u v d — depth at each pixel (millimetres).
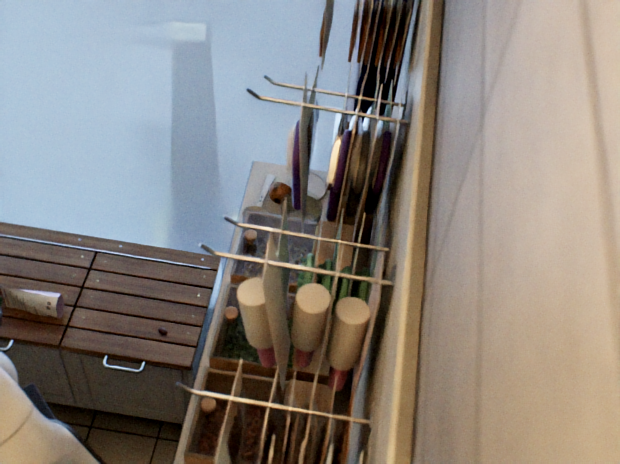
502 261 463
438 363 647
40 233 2367
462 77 790
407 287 824
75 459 1076
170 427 2506
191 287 2291
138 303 2244
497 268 474
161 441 2476
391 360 820
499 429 405
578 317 307
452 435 534
